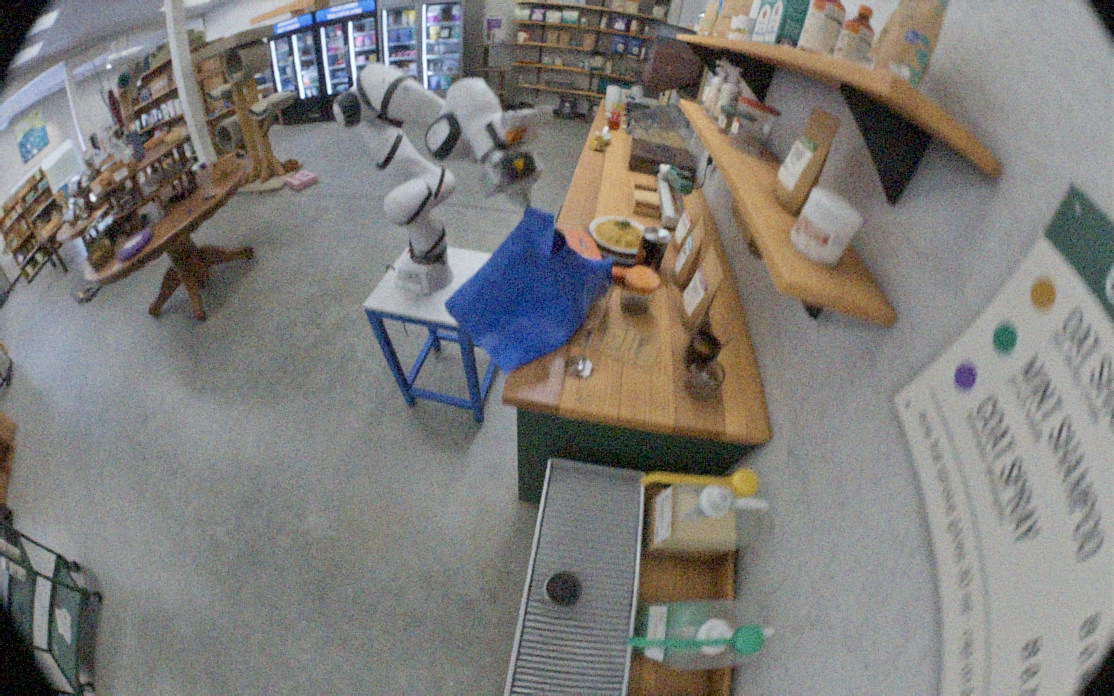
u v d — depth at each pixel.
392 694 0.784
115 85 2.474
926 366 0.350
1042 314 0.159
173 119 2.468
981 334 0.250
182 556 0.837
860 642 0.292
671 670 0.577
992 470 0.200
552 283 0.755
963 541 0.206
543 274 0.739
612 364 0.813
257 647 0.732
